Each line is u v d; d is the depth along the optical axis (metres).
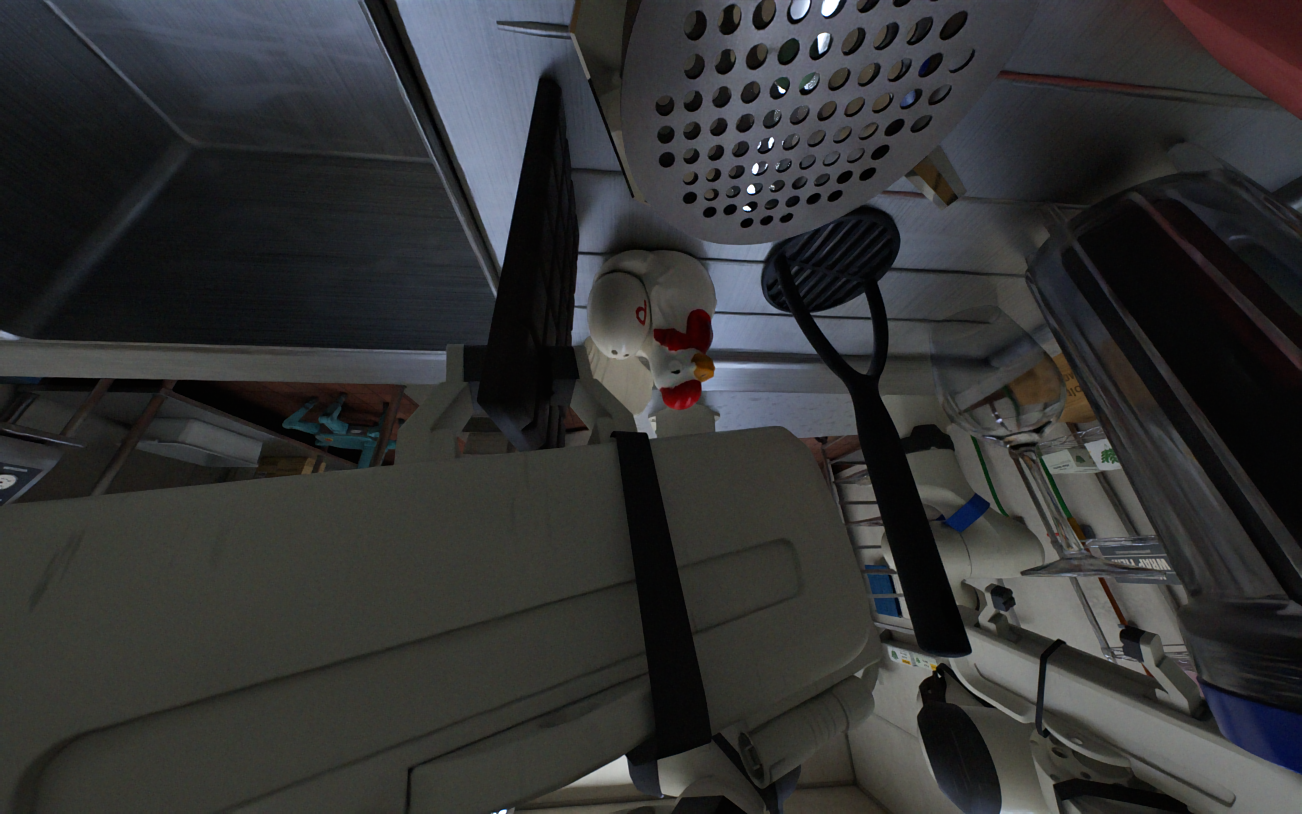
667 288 0.242
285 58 0.369
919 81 0.114
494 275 0.273
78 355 0.345
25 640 0.053
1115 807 0.279
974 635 0.357
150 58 0.367
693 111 0.118
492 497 0.084
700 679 0.067
